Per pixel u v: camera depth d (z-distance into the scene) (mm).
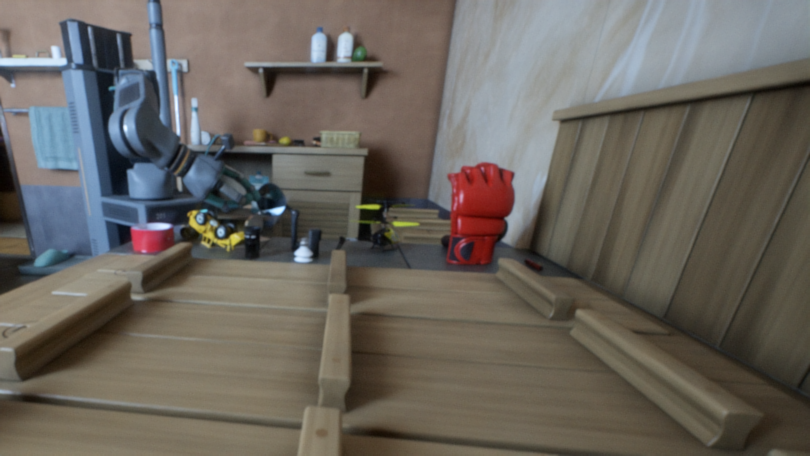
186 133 2365
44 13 2225
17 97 2411
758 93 466
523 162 1099
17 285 2270
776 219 438
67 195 2600
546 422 330
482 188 796
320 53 2035
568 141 860
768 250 443
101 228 1466
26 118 2450
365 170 2315
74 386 365
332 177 1948
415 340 470
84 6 2188
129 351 430
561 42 940
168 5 2136
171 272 693
